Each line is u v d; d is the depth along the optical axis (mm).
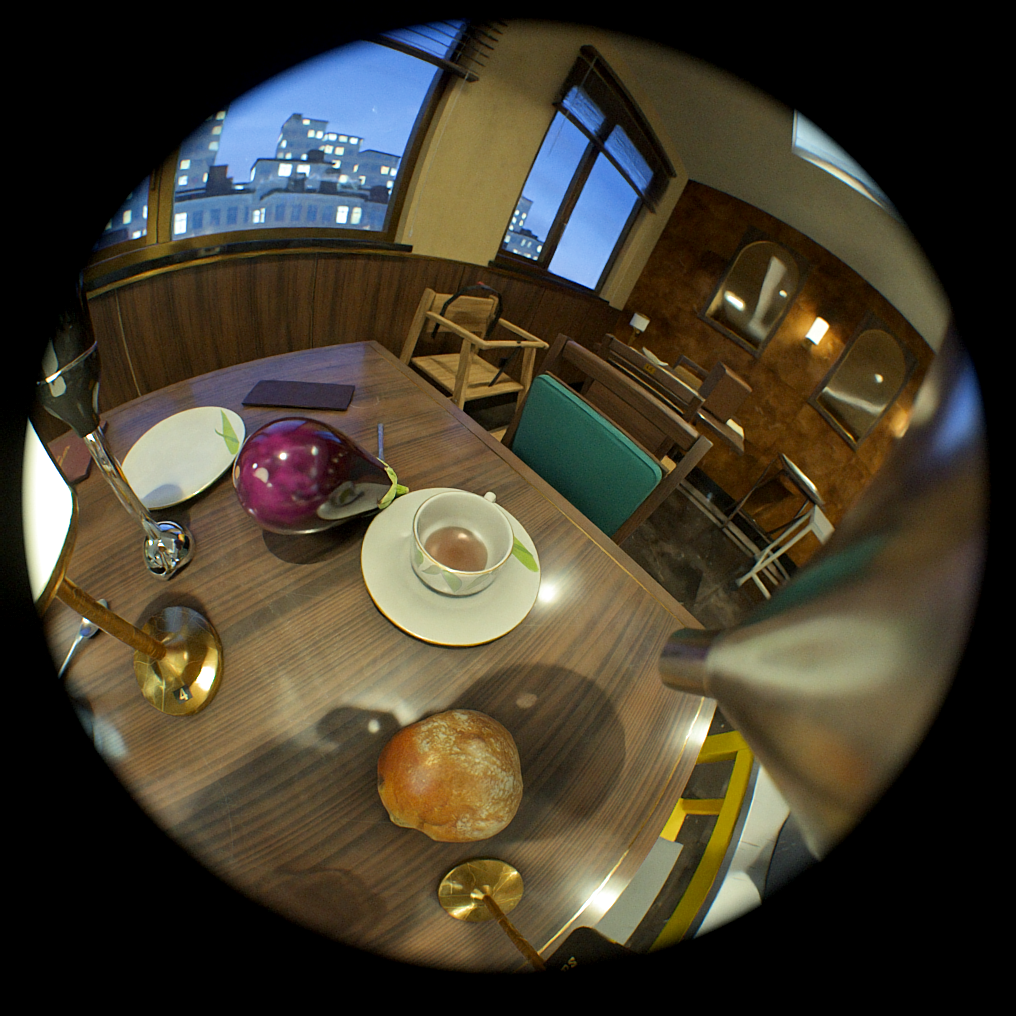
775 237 1169
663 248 1817
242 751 110
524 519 363
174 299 382
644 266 2004
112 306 224
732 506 2201
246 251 468
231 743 109
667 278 1935
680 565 1567
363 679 189
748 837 134
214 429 271
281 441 166
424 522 265
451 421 455
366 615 225
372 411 411
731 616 1410
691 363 1875
